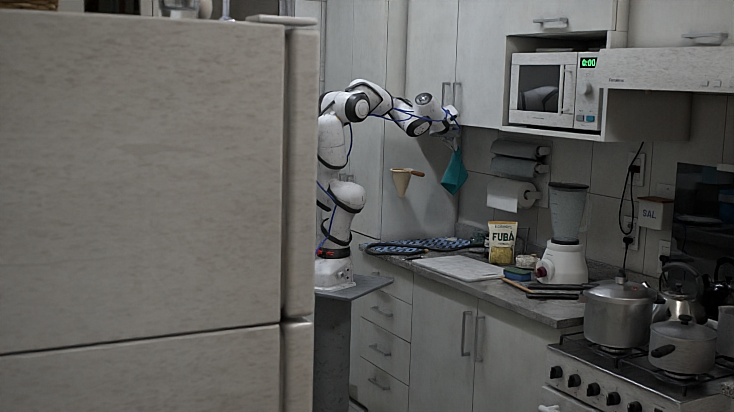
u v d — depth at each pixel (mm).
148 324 1259
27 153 1142
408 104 3373
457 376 3210
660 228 2871
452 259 3496
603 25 2634
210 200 1279
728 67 2146
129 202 1220
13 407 1179
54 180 1164
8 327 1161
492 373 3013
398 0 3757
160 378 1280
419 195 3960
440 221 4039
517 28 3007
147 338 1269
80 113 1168
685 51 2280
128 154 1209
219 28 1247
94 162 1187
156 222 1243
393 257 3561
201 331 1314
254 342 1349
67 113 1160
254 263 1329
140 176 1222
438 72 3591
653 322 2592
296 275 1368
